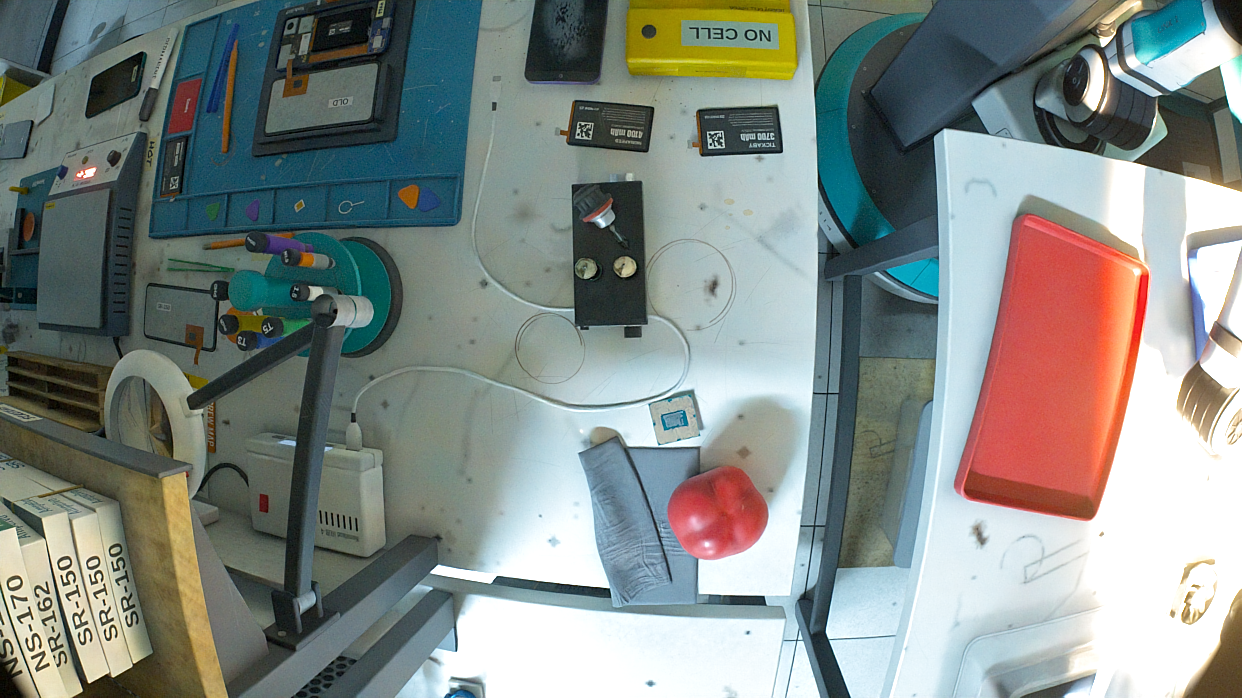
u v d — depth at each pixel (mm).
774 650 518
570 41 535
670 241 531
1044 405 460
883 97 940
